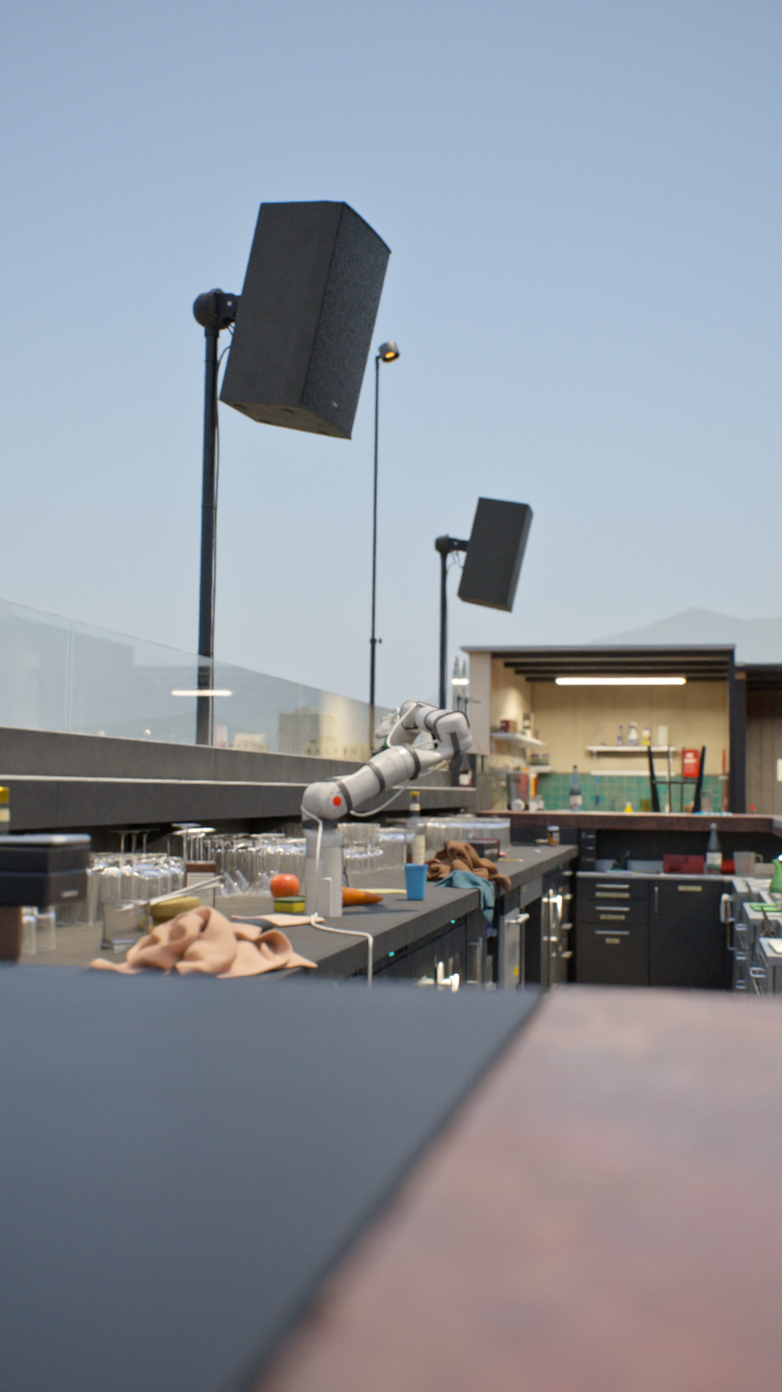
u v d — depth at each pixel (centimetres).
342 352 478.4
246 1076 60.3
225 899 393.2
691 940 806.9
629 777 1518.8
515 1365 30.2
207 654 489.5
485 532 940.5
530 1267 36.4
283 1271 36.0
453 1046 68.1
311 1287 34.9
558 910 724.6
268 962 239.4
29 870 200.0
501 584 931.7
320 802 342.3
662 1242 38.6
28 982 88.1
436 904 386.2
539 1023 74.9
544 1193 43.2
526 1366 30.1
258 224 477.9
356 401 499.0
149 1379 29.3
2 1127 50.7
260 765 476.2
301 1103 55.3
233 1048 66.7
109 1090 57.1
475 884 457.9
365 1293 34.4
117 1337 31.5
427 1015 77.4
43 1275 35.5
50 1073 60.4
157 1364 30.1
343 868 407.4
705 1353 31.0
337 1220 40.3
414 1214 40.8
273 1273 35.8
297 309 463.6
